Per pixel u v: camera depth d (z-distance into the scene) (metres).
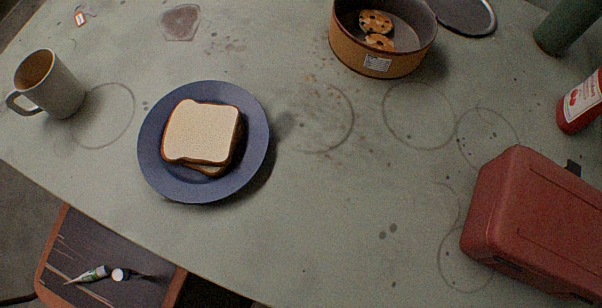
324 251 0.377
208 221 0.389
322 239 0.382
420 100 0.460
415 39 0.502
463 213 0.394
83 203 0.393
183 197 0.382
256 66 0.479
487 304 0.347
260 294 0.356
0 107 0.455
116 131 0.436
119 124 0.440
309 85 0.466
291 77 0.471
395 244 0.380
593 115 0.379
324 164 0.420
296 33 0.506
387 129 0.440
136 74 0.475
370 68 0.453
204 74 0.473
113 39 0.507
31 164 0.414
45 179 0.405
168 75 0.473
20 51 0.506
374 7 0.522
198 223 0.388
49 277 0.607
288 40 0.500
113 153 0.422
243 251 0.376
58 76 0.386
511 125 0.448
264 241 0.381
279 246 0.379
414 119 0.447
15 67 0.490
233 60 0.484
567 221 0.303
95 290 0.604
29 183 1.153
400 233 0.385
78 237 0.648
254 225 0.388
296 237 0.383
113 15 0.532
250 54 0.488
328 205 0.399
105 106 0.452
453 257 0.372
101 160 0.418
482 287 0.356
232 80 0.469
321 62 0.483
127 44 0.501
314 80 0.469
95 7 0.544
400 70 0.452
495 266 0.346
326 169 0.417
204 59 0.485
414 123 0.445
